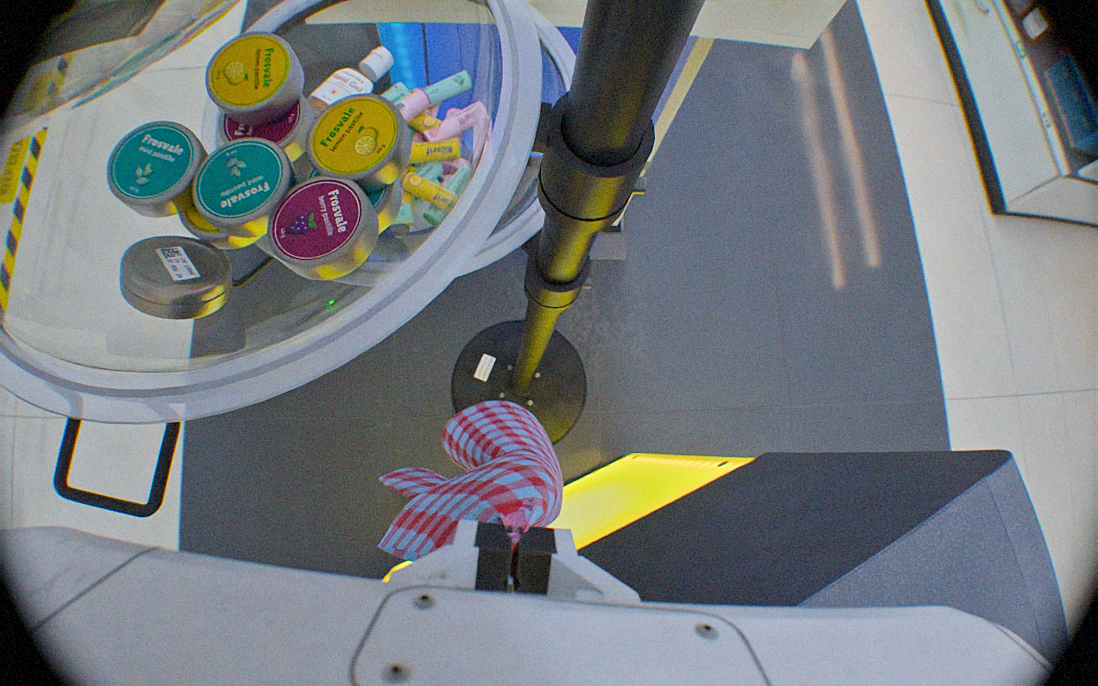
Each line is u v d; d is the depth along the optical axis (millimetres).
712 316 1347
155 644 63
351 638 73
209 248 306
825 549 297
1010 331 1440
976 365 1404
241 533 1131
